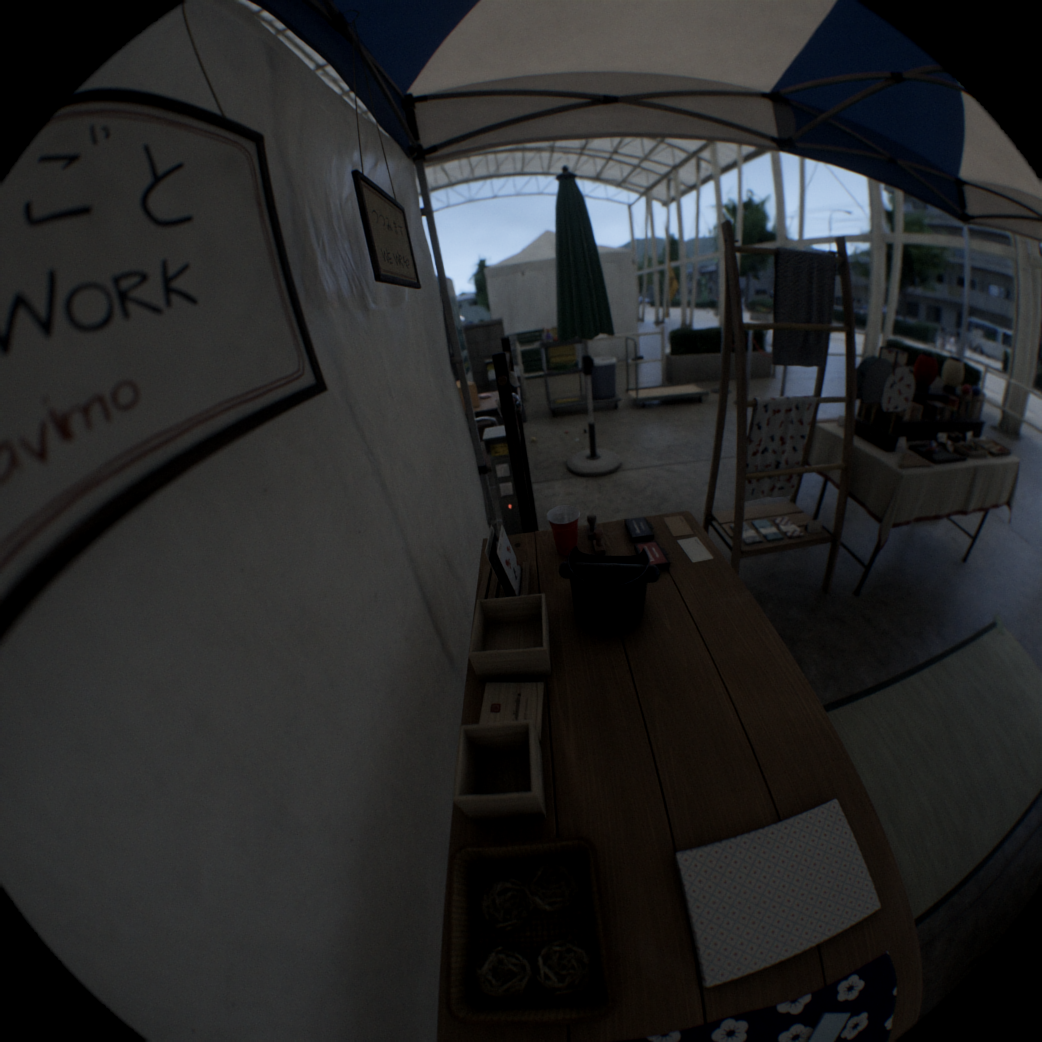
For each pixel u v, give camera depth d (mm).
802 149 859
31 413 81
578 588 635
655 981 230
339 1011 212
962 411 1140
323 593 452
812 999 139
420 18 446
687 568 782
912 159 680
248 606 315
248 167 209
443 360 1285
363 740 478
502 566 782
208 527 280
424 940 438
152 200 124
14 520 75
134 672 177
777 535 1448
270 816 267
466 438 1523
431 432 1065
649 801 417
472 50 661
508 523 2066
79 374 108
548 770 480
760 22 352
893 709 941
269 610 347
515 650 584
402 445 830
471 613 1233
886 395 1053
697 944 250
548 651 609
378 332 751
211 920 155
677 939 266
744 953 223
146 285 143
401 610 677
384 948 343
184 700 215
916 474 999
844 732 955
